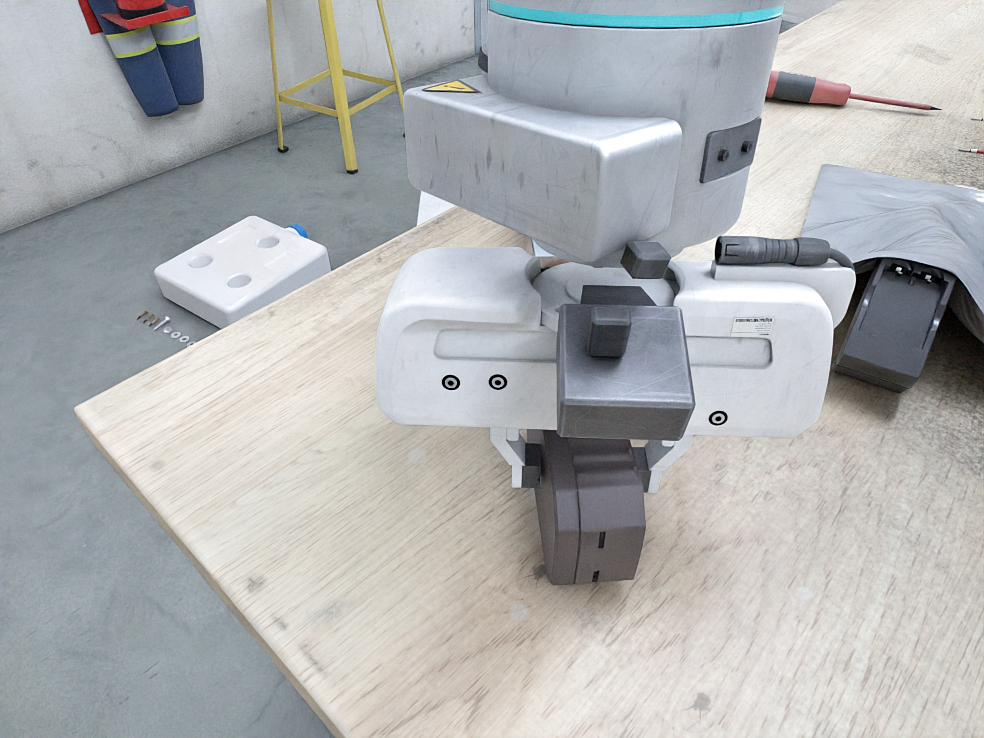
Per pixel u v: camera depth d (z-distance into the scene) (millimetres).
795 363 291
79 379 1761
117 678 1207
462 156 232
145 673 1213
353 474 420
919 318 439
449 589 364
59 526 1438
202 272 1923
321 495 409
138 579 1346
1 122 2134
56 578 1350
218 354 502
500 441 335
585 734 311
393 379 304
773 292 278
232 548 384
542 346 297
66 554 1389
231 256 1979
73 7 2130
